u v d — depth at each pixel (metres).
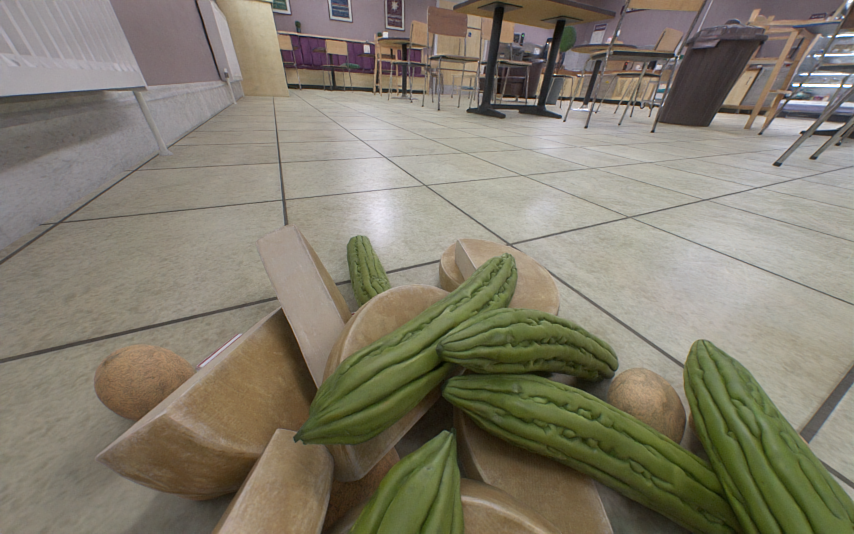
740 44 2.172
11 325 0.237
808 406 0.209
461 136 1.290
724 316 0.292
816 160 1.203
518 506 0.101
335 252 0.363
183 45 1.350
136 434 0.087
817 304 0.318
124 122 0.653
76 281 0.289
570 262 0.371
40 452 0.160
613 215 0.526
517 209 0.528
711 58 2.280
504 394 0.118
